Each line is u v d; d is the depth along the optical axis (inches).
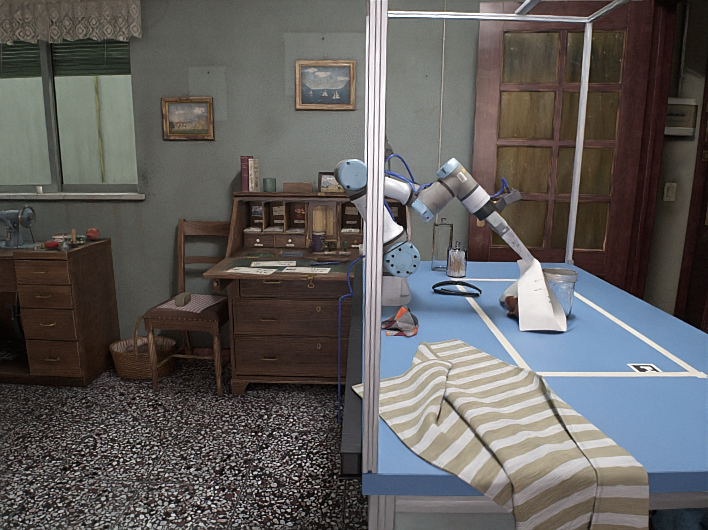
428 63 103.15
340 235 104.61
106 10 106.73
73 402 94.52
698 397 31.43
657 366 36.50
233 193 99.05
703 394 31.83
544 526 23.41
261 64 103.78
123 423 87.56
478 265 72.44
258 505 67.26
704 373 35.13
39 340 97.17
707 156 104.59
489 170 96.20
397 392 32.13
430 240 111.26
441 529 51.45
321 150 107.44
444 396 31.15
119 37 100.29
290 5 101.12
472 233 99.40
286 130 106.65
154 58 103.81
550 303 44.81
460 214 109.88
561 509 23.44
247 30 102.33
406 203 50.43
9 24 101.01
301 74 103.93
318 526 63.47
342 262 89.58
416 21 101.38
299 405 95.86
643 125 90.46
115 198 109.29
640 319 47.78
